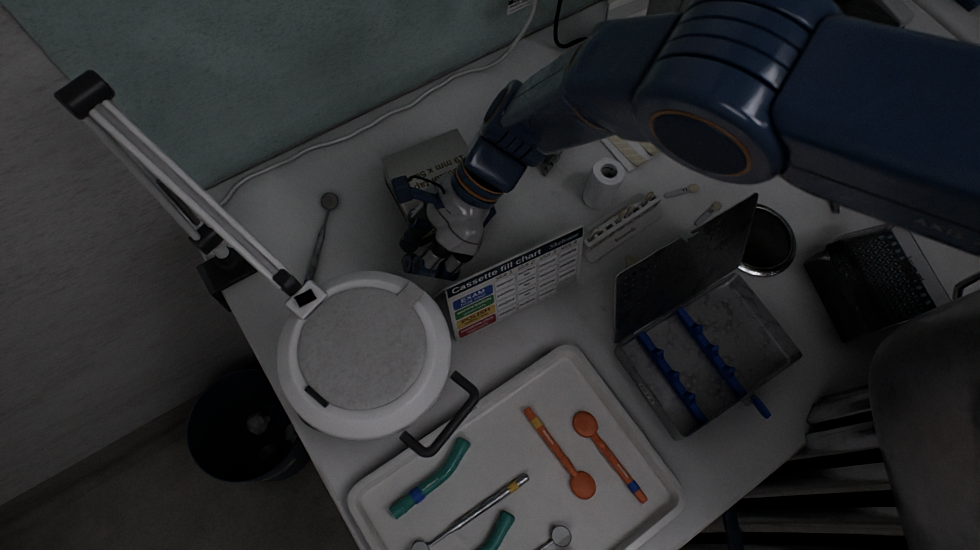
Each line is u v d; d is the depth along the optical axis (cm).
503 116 59.9
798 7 32.2
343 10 76.2
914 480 55.5
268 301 82.3
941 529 52.6
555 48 102.3
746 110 31.6
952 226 30.6
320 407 53.8
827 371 83.4
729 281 87.3
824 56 31.4
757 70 31.8
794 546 81.8
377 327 56.3
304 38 76.3
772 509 88.7
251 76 76.4
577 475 74.9
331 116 91.7
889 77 29.9
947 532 52.0
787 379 82.6
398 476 74.4
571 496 74.8
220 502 152.7
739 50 32.1
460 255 71.6
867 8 103.9
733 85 31.8
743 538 96.2
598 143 95.5
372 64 87.5
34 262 82.1
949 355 52.1
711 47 32.7
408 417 54.6
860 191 32.4
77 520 149.3
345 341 55.6
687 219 91.3
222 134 81.7
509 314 83.0
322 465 74.7
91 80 51.1
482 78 99.0
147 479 153.8
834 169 31.9
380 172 91.1
